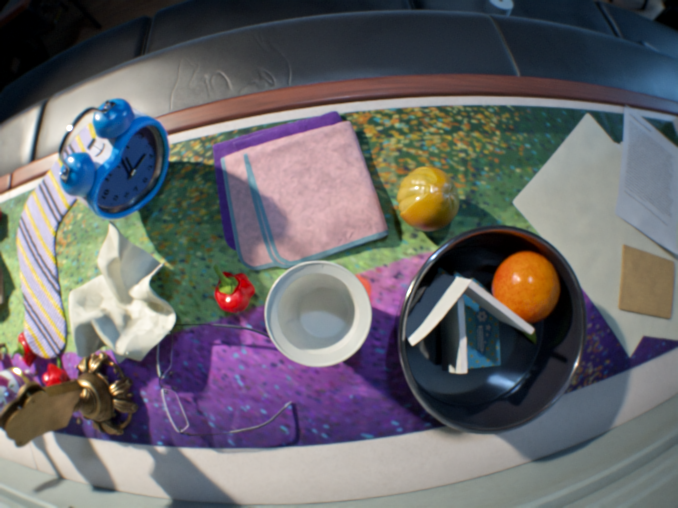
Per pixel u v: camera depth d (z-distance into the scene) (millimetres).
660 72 495
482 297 295
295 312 373
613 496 222
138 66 500
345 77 488
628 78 488
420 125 425
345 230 397
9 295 408
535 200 412
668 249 400
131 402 381
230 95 486
